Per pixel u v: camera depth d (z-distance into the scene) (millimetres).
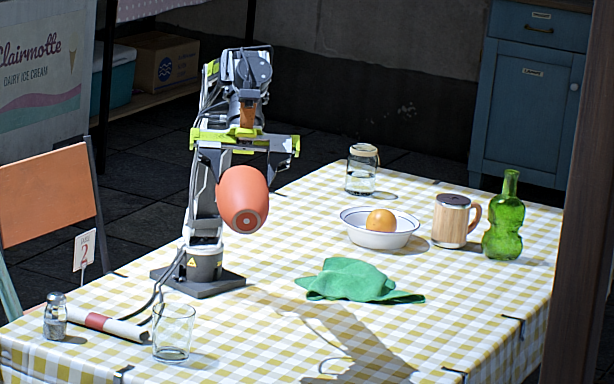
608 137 2051
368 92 7084
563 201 6453
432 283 3271
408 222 3534
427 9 6870
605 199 2068
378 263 3364
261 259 3331
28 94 5755
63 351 2780
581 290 2107
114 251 5449
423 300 3162
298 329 2971
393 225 3454
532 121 6249
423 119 6973
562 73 6152
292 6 7198
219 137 2673
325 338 2939
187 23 7494
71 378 2756
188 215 3100
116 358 2775
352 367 2817
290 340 2917
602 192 2068
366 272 3187
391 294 3156
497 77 6289
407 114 7008
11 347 2817
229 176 2617
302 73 7234
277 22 7251
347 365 2824
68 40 5918
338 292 3150
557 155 6222
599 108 2050
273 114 7349
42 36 5761
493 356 2953
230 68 2700
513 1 6195
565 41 6117
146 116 7237
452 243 3484
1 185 3642
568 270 2111
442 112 6922
